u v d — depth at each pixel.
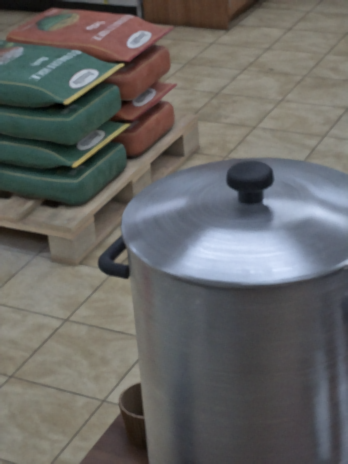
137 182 3.818
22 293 3.387
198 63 5.125
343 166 4.028
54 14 4.017
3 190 4.053
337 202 0.939
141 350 0.979
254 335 0.878
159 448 1.010
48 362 3.047
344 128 4.334
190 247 0.892
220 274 0.861
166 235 0.914
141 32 3.845
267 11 5.761
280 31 5.454
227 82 4.878
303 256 0.871
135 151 3.850
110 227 3.688
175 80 4.947
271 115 4.505
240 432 0.930
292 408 0.918
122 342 3.109
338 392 0.933
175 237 0.908
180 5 5.588
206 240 0.895
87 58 3.603
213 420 0.933
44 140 3.542
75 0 5.846
